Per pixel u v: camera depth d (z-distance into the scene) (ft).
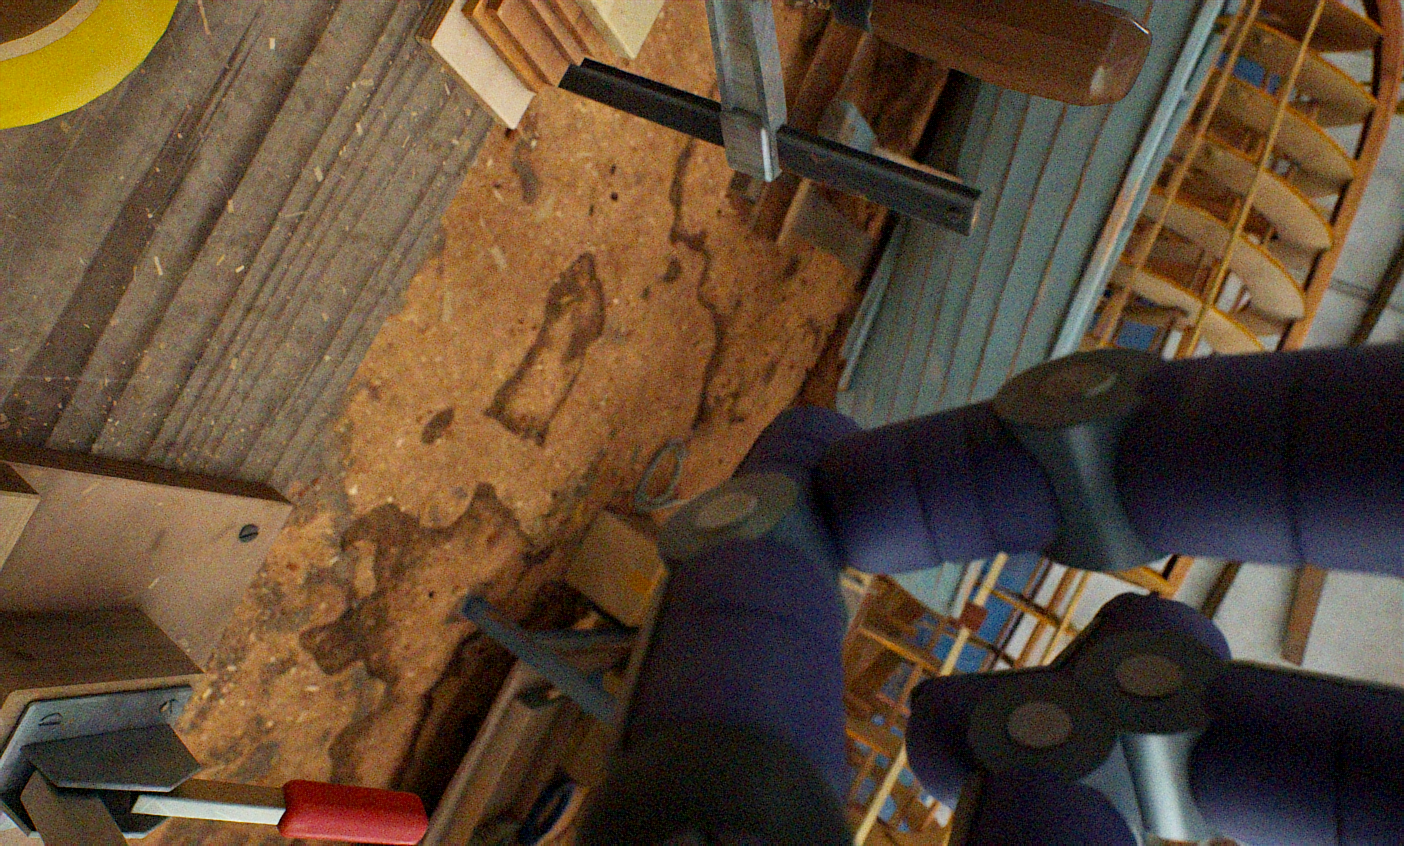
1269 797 0.286
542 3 0.972
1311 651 19.691
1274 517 0.228
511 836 7.504
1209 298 11.765
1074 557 0.288
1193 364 0.260
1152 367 0.273
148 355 0.870
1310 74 13.913
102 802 0.725
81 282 0.783
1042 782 0.306
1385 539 0.212
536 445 6.287
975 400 7.193
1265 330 14.756
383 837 0.917
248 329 0.957
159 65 0.757
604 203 5.646
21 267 0.735
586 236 5.638
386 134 0.999
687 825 0.169
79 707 0.754
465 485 5.728
